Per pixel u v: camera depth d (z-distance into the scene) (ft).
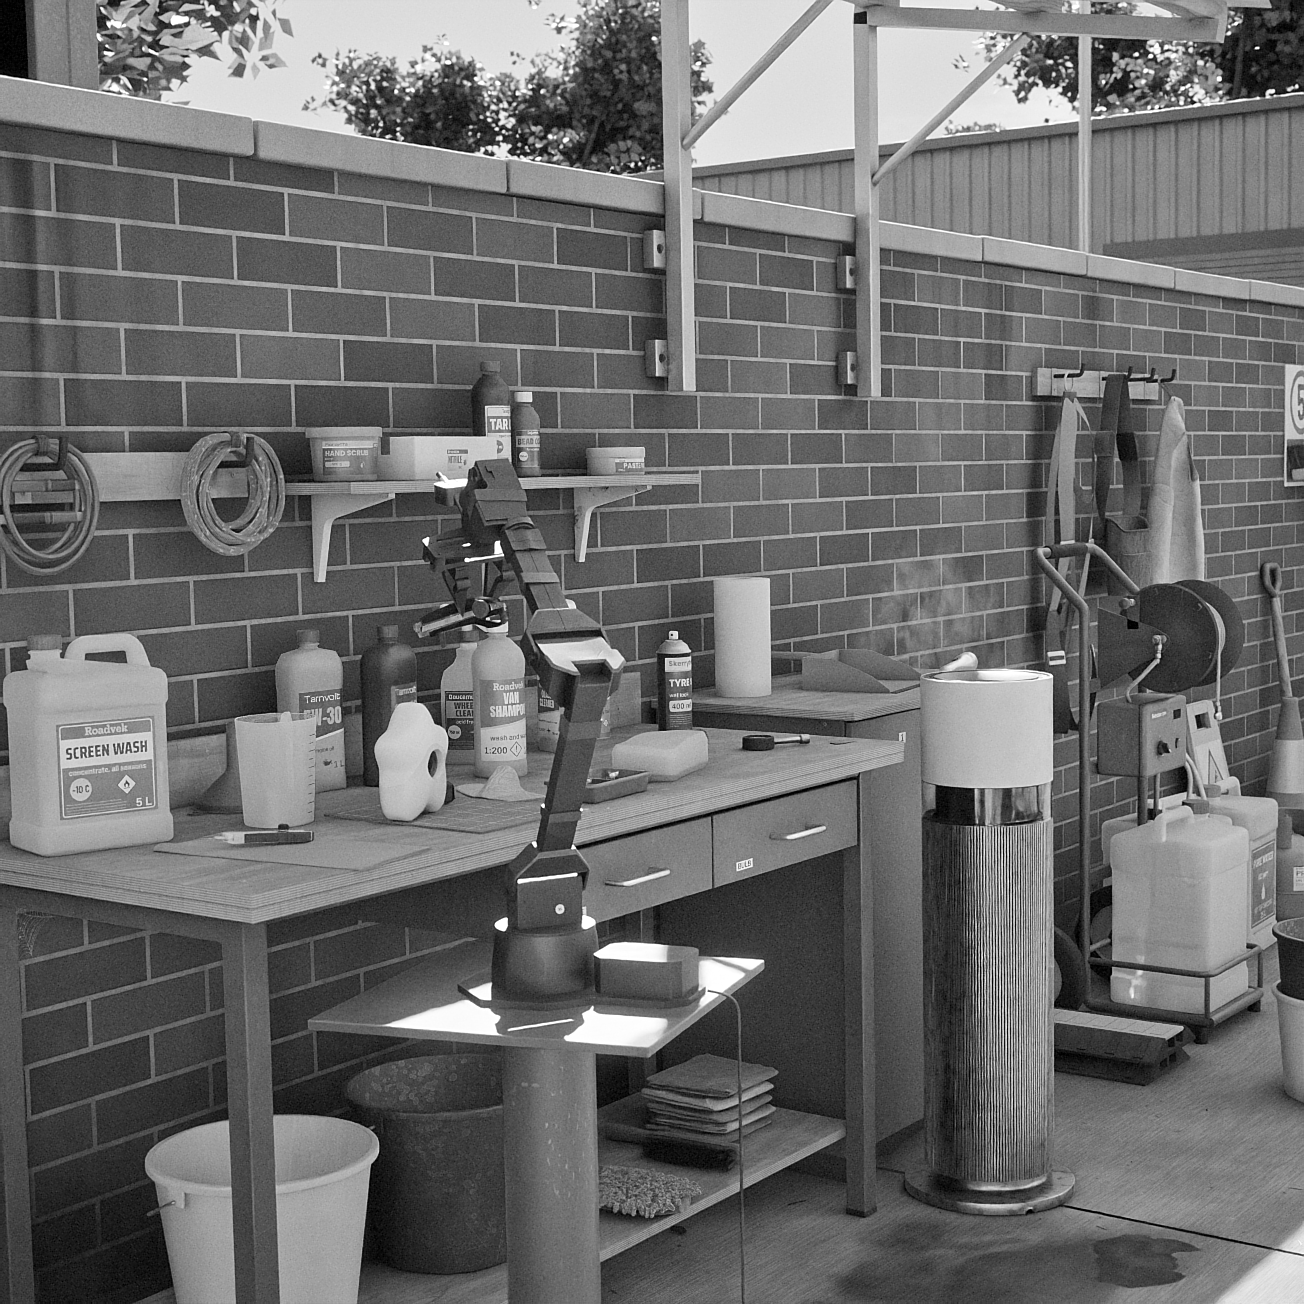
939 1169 12.746
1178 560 19.733
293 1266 9.271
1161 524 19.474
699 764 11.282
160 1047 10.450
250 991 8.427
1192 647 16.148
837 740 12.404
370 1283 10.240
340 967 11.452
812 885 13.043
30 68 14.245
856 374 15.425
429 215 11.806
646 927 13.319
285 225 10.927
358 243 11.362
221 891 8.292
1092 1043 15.302
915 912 13.503
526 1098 8.451
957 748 12.407
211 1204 9.180
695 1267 11.753
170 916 8.643
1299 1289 11.277
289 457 11.009
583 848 10.151
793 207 14.681
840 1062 13.029
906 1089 13.491
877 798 13.058
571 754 8.186
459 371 12.056
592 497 12.857
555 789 8.250
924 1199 12.691
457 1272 10.335
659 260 13.416
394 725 9.775
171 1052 10.508
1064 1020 15.643
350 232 11.310
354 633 11.445
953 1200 12.536
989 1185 12.650
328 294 11.195
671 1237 12.217
